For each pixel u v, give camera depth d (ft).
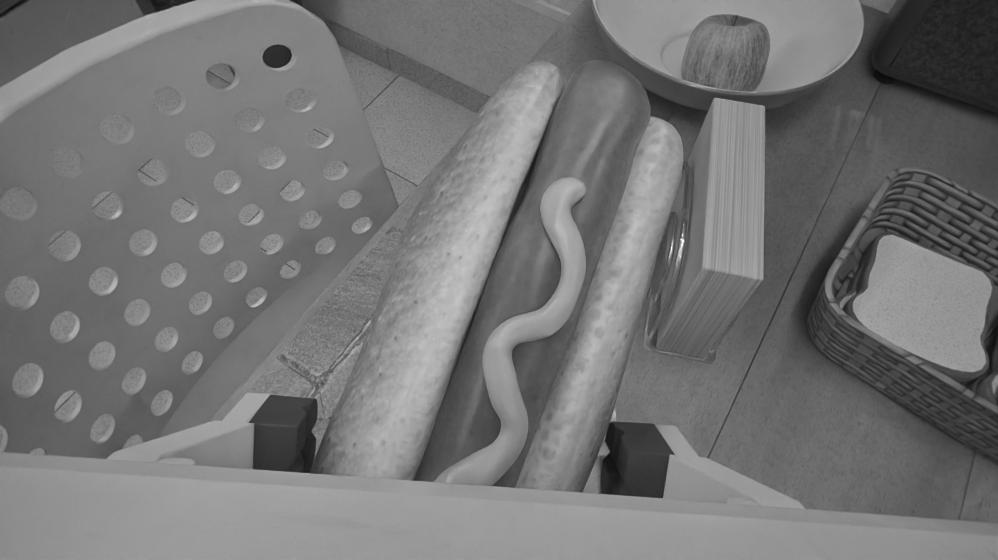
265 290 2.400
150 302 2.015
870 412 1.536
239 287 2.293
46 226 1.676
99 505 0.247
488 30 4.567
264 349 2.473
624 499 0.295
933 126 2.018
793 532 0.278
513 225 0.410
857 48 1.789
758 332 1.643
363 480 0.288
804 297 1.697
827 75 1.731
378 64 5.602
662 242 1.768
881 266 1.630
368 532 0.248
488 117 0.427
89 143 1.699
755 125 1.450
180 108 1.831
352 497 0.270
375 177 2.401
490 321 0.398
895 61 1.989
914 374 1.392
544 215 0.387
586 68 0.413
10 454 0.281
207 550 0.228
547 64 0.429
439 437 0.401
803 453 1.484
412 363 0.394
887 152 1.960
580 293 0.403
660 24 2.161
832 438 1.503
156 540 0.231
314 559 0.230
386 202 2.531
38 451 3.864
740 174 1.376
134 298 1.961
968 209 1.618
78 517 0.239
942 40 1.874
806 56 1.988
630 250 0.412
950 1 1.786
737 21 1.891
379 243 1.767
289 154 2.131
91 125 1.684
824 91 2.094
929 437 1.506
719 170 1.381
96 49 1.634
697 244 1.343
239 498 0.261
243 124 5.247
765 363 1.599
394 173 4.999
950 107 2.061
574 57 2.170
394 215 1.825
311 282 2.542
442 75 5.223
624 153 0.404
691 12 2.188
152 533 0.234
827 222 1.823
